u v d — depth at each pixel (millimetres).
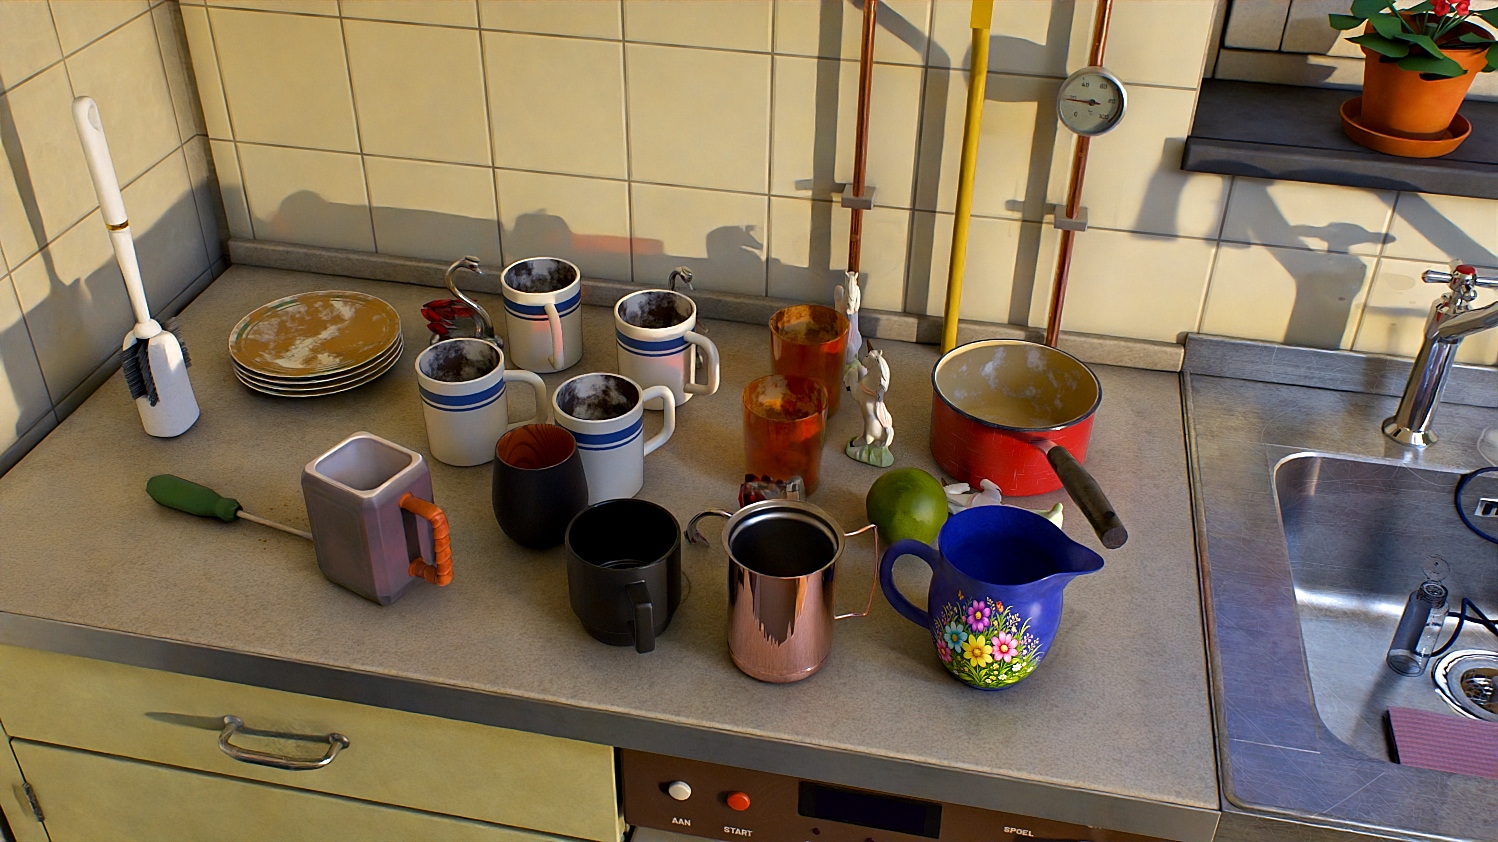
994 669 1026
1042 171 1362
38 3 1272
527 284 1442
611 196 1474
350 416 1359
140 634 1109
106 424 1342
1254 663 1093
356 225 1560
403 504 1091
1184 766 1005
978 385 1361
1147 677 1079
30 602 1132
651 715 1041
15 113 1260
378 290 1565
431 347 1285
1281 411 1387
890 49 1325
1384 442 1345
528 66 1410
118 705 1202
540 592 1151
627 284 1523
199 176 1562
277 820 1249
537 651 1093
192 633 1105
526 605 1137
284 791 1223
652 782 1112
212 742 1204
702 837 1138
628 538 1132
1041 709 1049
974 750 1015
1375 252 1339
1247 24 1398
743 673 1076
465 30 1402
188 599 1138
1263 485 1285
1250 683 1075
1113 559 1195
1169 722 1040
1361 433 1357
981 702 1054
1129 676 1079
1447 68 1213
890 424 1280
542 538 1168
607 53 1385
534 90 1424
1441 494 1326
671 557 1062
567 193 1483
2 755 1282
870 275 1464
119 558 1179
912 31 1311
